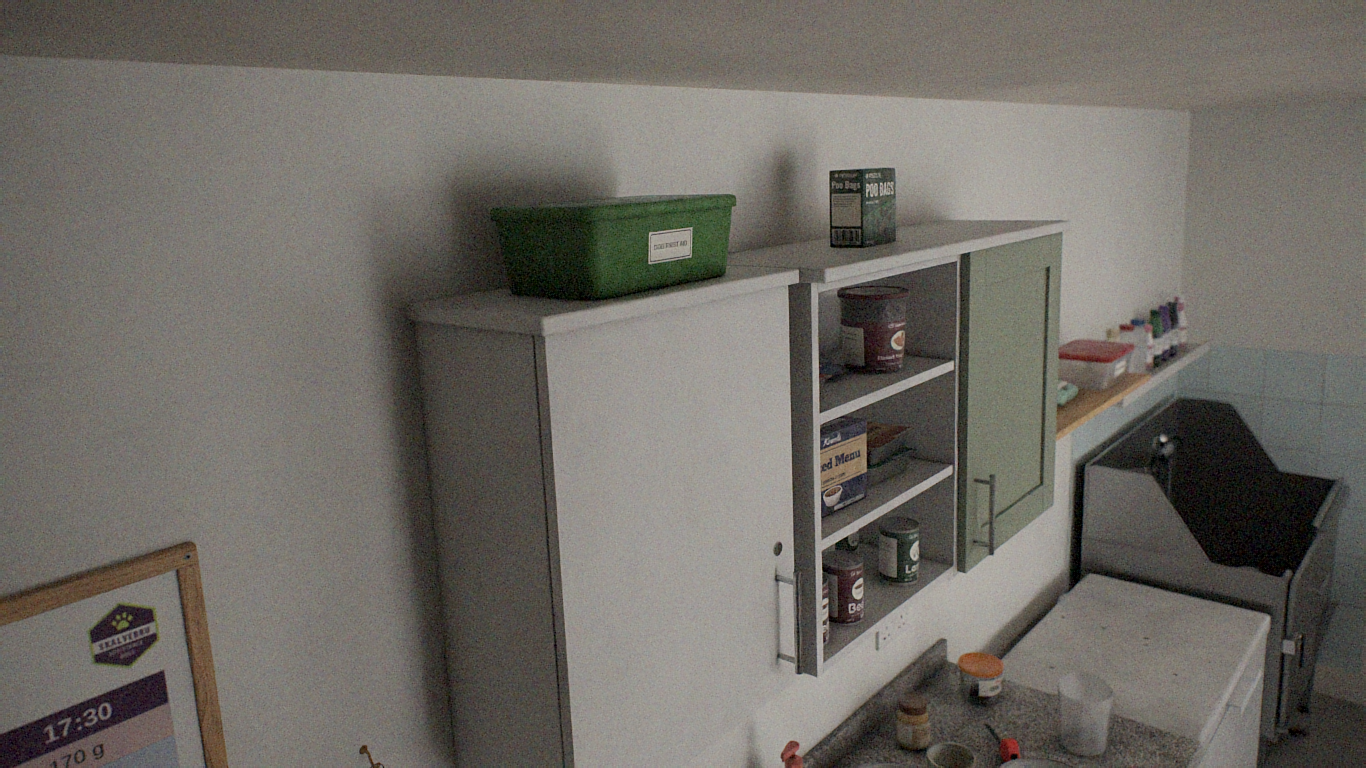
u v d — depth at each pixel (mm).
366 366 1194
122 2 653
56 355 938
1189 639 2726
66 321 942
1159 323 3510
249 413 1088
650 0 735
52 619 948
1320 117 3632
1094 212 3153
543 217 1170
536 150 1366
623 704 1236
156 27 763
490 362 1148
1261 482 3825
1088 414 2550
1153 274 3726
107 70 949
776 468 1449
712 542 1346
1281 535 3811
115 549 995
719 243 1341
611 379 1164
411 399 1248
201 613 1053
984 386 1921
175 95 998
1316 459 3825
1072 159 2958
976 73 1558
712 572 1353
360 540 1211
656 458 1240
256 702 1126
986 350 1912
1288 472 3759
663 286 1260
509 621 1213
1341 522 3806
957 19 912
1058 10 881
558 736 1187
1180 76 1832
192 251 1025
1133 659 2633
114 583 983
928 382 1885
